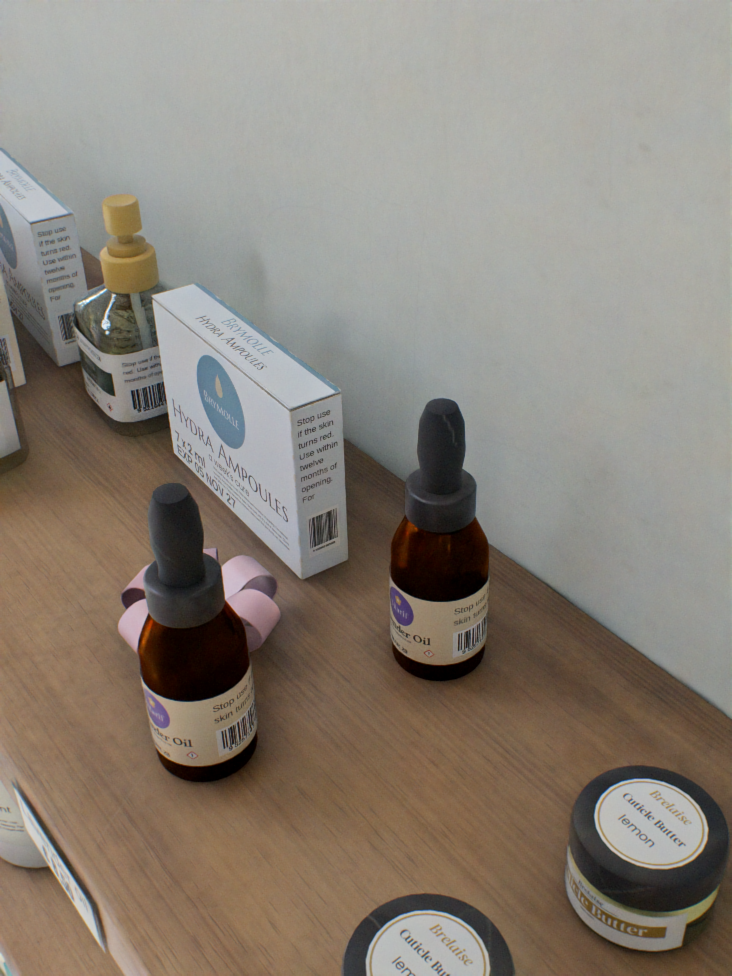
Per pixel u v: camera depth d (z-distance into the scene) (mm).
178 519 326
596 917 322
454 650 399
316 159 477
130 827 361
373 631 431
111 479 514
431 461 366
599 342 381
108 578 459
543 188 376
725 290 332
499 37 367
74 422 553
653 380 368
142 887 344
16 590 455
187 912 337
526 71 363
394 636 408
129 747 388
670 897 306
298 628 433
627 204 350
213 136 539
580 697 402
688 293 343
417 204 433
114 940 344
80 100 646
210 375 460
